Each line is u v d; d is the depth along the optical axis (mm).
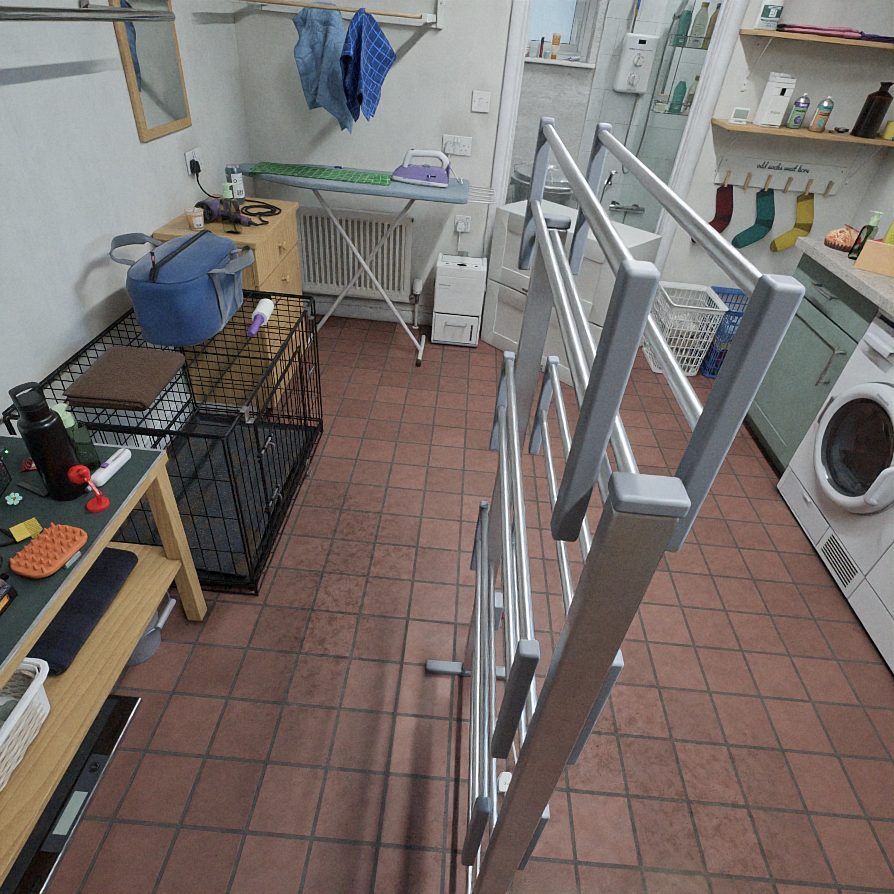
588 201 438
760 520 2276
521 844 717
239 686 1551
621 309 309
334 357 3044
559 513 406
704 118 2721
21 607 994
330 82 2402
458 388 2895
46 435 1103
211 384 2454
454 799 1371
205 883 1202
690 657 1743
